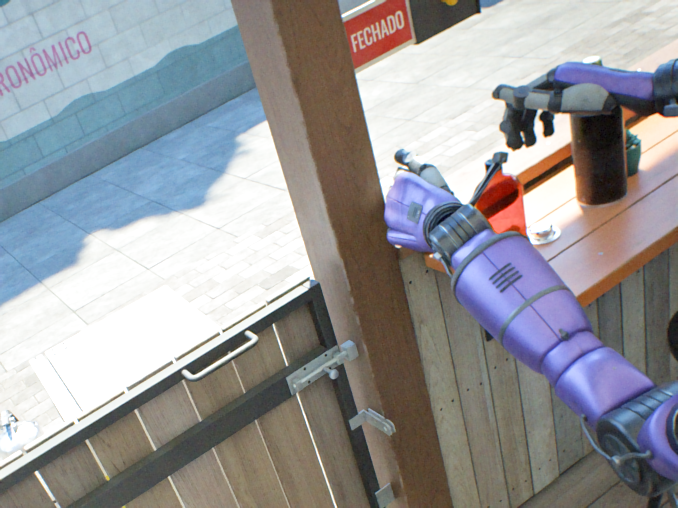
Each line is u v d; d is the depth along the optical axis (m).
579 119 1.510
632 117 1.862
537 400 2.108
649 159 1.682
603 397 1.012
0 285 5.200
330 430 1.895
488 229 1.224
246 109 6.485
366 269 1.642
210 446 1.703
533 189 1.753
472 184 1.763
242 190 5.041
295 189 1.606
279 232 4.341
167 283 4.316
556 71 1.306
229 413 1.693
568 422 2.215
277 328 1.705
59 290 4.772
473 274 1.171
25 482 1.556
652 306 2.194
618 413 0.966
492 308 1.147
